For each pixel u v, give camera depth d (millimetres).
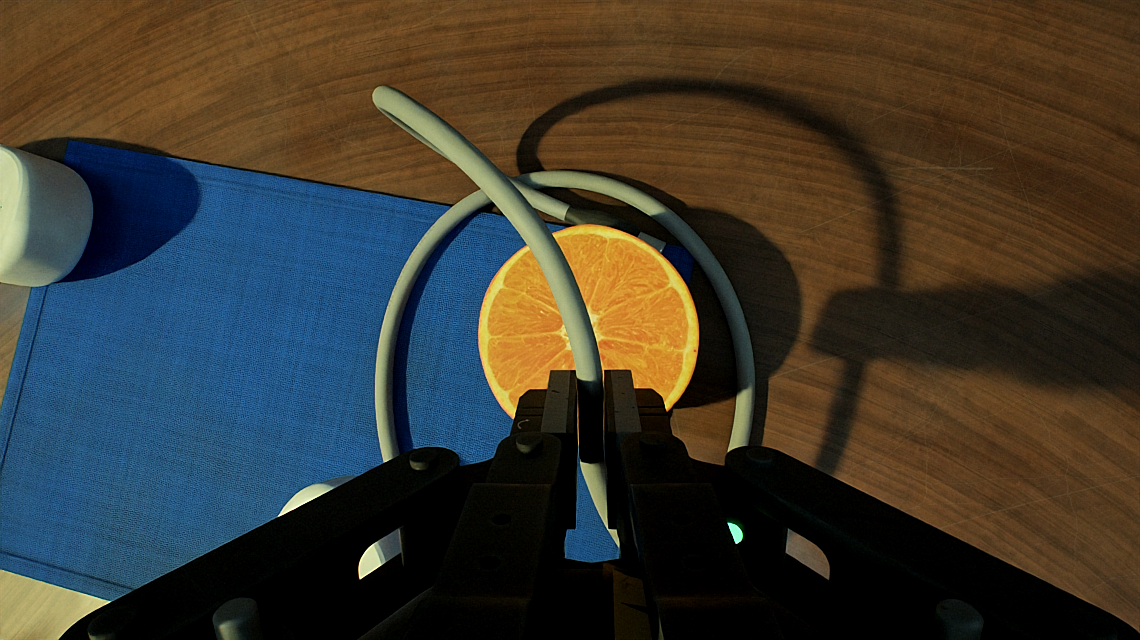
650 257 205
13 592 262
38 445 263
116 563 254
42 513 260
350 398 247
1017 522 216
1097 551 212
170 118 271
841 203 232
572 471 127
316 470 247
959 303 224
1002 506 217
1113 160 222
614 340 204
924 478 221
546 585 84
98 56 278
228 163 266
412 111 157
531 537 84
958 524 219
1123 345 217
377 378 240
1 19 286
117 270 265
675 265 235
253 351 254
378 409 239
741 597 71
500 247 245
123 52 277
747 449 115
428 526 109
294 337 252
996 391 220
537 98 251
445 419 242
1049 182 224
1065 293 220
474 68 255
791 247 233
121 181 268
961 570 84
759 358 232
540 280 209
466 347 243
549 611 79
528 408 146
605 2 250
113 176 269
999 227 225
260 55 268
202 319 258
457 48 257
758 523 107
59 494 260
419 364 245
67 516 259
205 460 253
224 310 257
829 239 232
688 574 76
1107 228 220
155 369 259
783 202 235
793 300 232
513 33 254
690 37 245
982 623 75
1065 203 223
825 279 231
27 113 281
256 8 270
